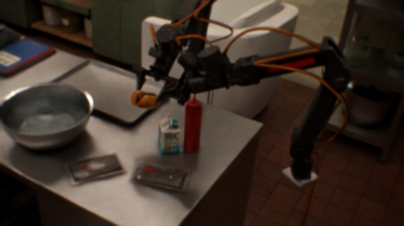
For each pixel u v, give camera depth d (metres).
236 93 2.915
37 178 1.373
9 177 2.157
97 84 1.828
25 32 4.154
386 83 2.736
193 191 1.380
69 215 1.364
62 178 1.382
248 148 1.623
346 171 2.893
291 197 2.670
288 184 2.759
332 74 1.222
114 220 1.264
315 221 2.527
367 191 2.753
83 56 3.869
